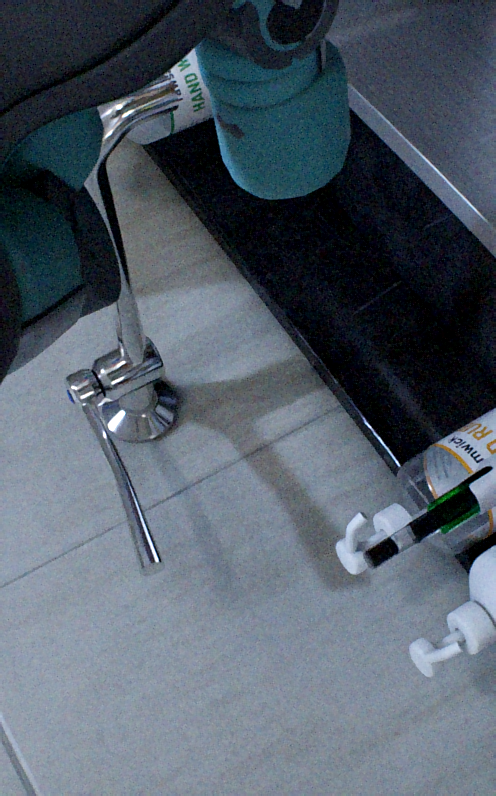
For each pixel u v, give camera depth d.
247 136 0.171
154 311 0.775
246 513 0.683
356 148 0.725
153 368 0.664
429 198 0.665
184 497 0.690
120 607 0.648
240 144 0.174
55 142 0.123
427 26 0.705
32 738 0.602
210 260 0.802
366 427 0.697
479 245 0.636
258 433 0.716
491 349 0.688
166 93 0.474
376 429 0.691
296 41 0.152
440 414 0.697
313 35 0.156
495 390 0.707
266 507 0.685
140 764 0.593
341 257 0.773
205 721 0.608
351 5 0.697
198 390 0.736
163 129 0.801
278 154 0.173
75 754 0.597
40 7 0.079
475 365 0.720
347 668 0.624
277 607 0.647
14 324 0.098
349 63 0.689
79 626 0.642
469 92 0.666
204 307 0.776
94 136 0.132
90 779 0.589
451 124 0.652
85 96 0.090
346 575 0.658
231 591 0.653
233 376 0.742
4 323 0.096
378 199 0.734
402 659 0.626
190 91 0.748
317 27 0.155
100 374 0.655
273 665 0.626
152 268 0.798
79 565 0.664
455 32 0.700
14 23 0.079
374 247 0.780
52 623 0.643
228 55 0.155
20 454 0.710
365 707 0.610
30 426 0.722
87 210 0.135
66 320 0.118
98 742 0.601
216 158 0.834
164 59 0.089
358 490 0.691
